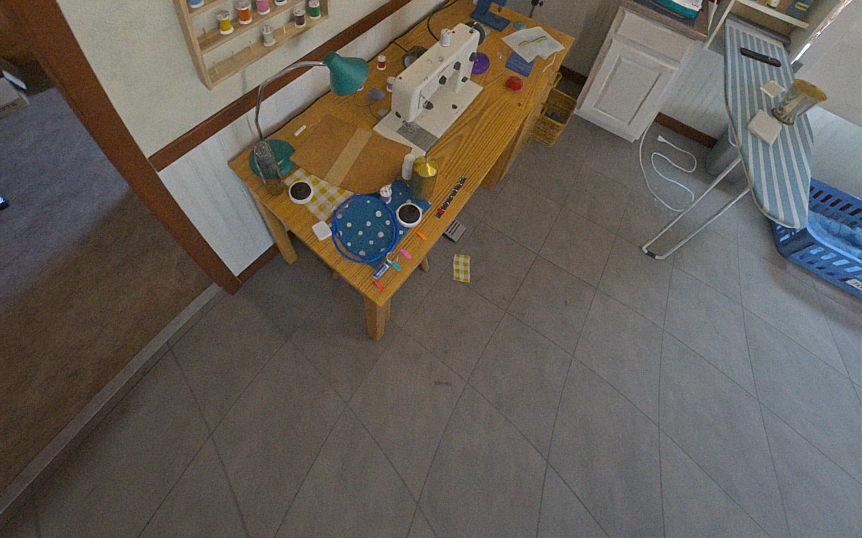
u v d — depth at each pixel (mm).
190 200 942
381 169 1053
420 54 1336
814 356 1238
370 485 913
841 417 1128
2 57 1890
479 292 1388
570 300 1361
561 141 2091
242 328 1174
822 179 1720
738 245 1549
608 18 2187
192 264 1331
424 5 1671
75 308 1152
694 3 1557
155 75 738
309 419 998
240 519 864
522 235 1616
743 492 982
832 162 1662
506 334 1249
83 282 1213
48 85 1952
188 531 850
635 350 1205
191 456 929
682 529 922
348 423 1000
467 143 1163
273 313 1235
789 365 1208
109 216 1420
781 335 1274
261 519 865
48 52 522
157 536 845
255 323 1195
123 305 1173
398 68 1413
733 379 1159
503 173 1709
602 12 2196
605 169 1936
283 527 859
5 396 1000
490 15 1713
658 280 1421
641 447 1015
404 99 1038
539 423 1034
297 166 1035
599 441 1014
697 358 1195
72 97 578
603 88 1979
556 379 1127
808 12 1468
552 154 2013
